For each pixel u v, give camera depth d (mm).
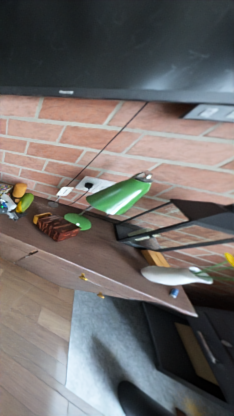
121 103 321
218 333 596
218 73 211
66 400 602
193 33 195
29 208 636
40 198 719
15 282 1001
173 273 336
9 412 568
